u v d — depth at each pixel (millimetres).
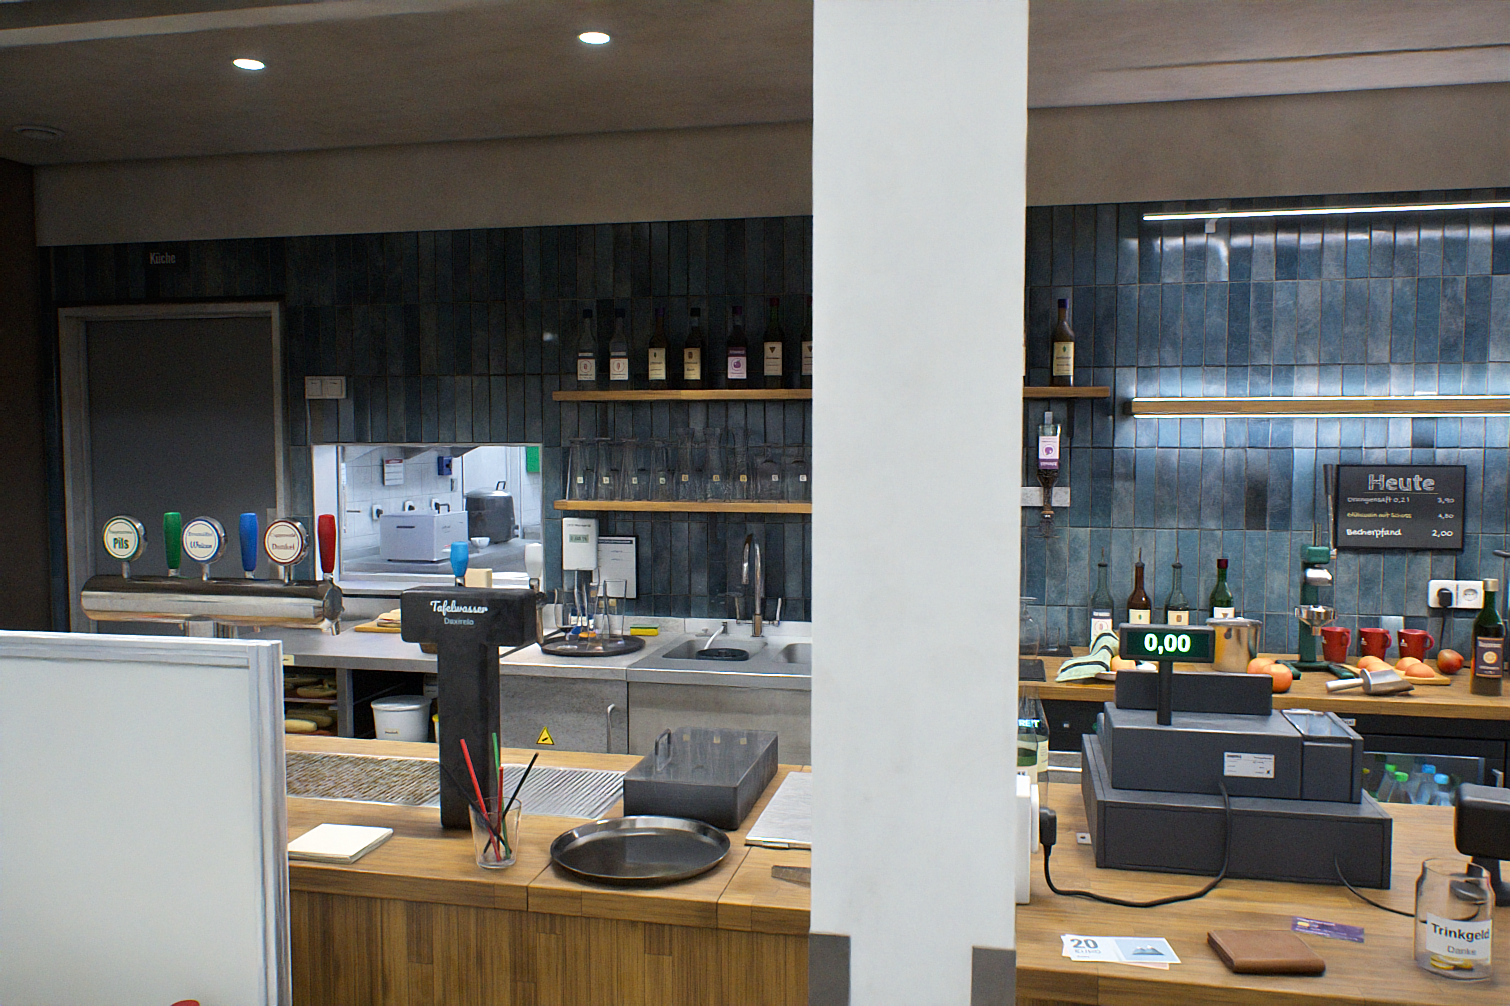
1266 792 1803
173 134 4057
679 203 4001
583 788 2222
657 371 3903
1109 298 3726
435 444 4250
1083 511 3785
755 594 3973
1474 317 3510
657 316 3915
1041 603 3832
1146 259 3695
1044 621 3834
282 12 1079
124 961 1742
